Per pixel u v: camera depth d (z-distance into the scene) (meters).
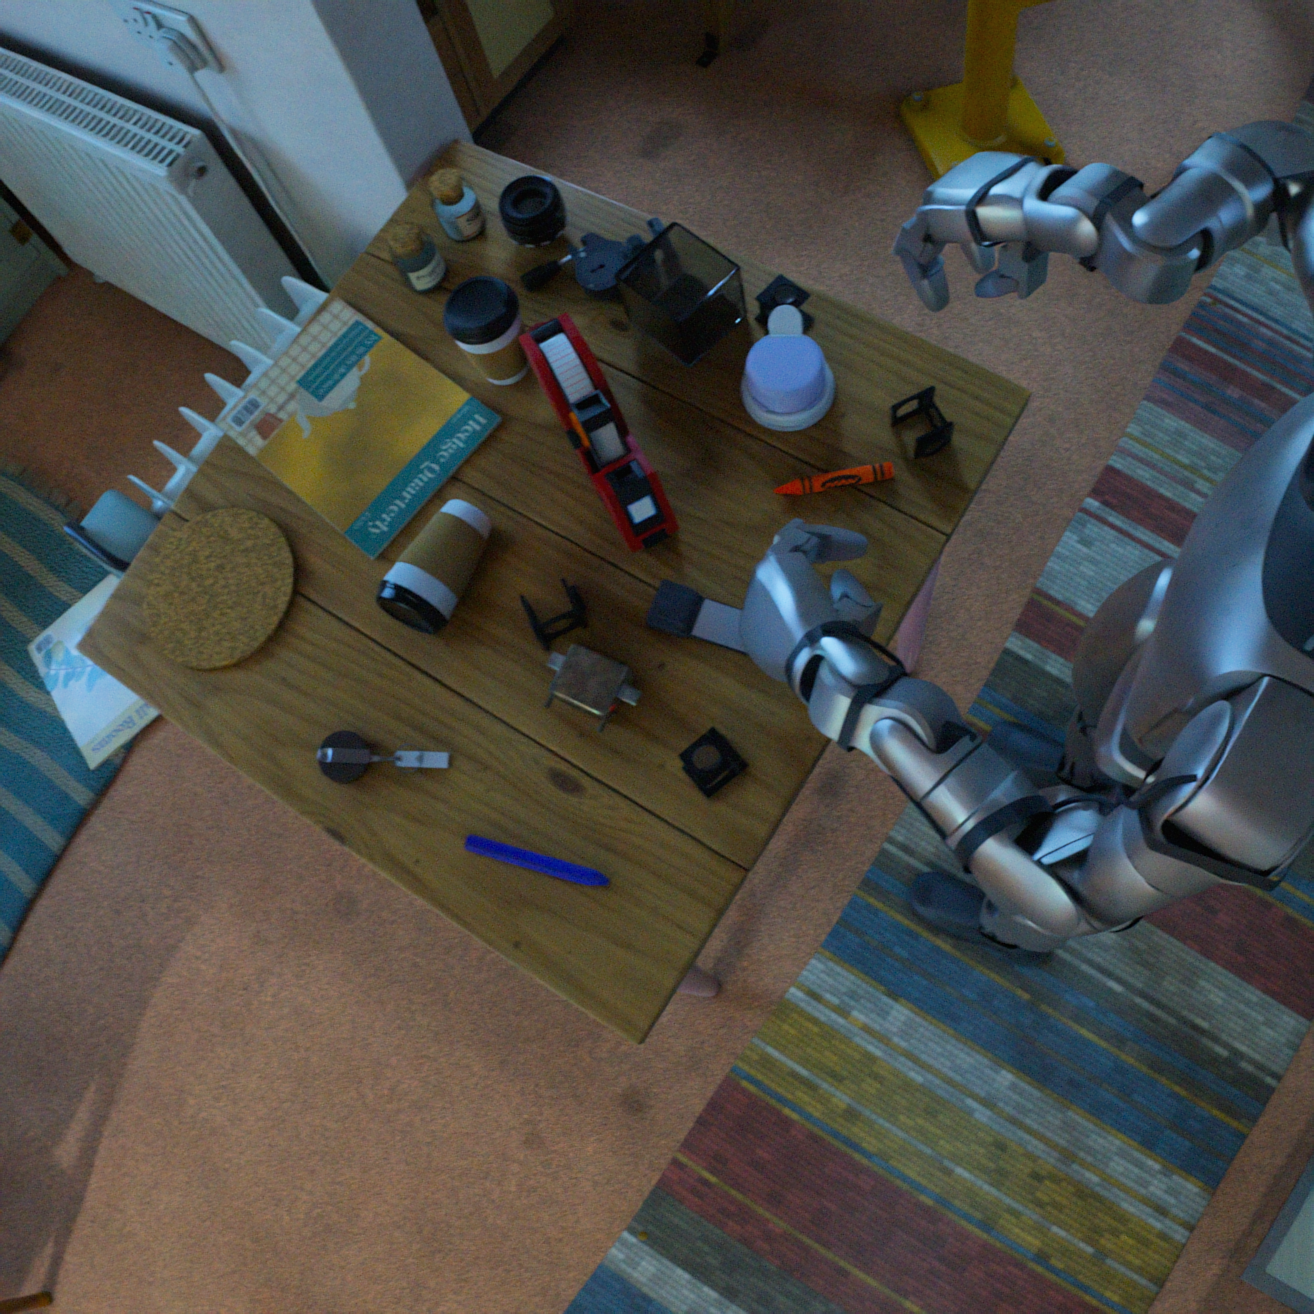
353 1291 1.618
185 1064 1.748
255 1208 1.671
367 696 1.051
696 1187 1.599
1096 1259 1.493
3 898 1.858
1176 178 0.736
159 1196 1.693
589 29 2.223
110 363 2.150
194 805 1.868
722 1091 1.633
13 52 1.419
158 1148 1.715
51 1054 1.781
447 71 1.940
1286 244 0.749
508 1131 1.660
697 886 0.965
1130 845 0.657
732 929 1.701
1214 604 0.631
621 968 0.954
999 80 1.834
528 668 1.037
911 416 1.053
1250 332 1.846
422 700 1.043
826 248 1.998
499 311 1.017
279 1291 1.630
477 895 0.987
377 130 1.136
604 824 0.990
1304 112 1.957
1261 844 0.585
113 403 2.121
